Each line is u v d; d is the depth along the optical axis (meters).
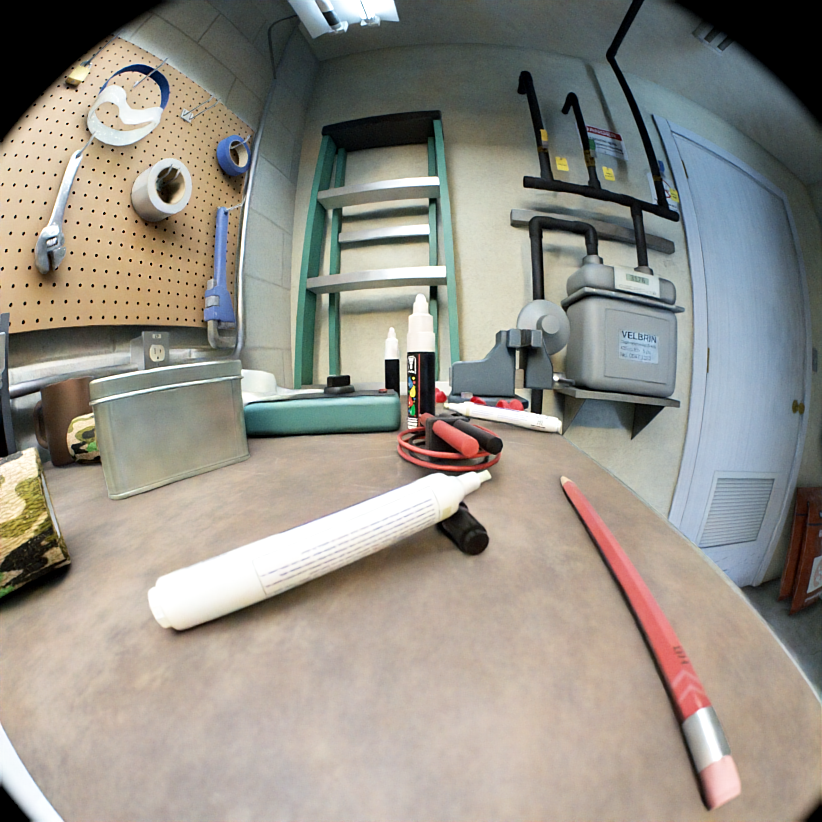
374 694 0.058
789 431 0.787
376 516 0.096
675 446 0.913
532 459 0.226
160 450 0.168
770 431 0.814
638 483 0.970
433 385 0.289
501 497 0.162
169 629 0.066
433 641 0.074
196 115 0.264
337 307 0.885
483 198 0.772
